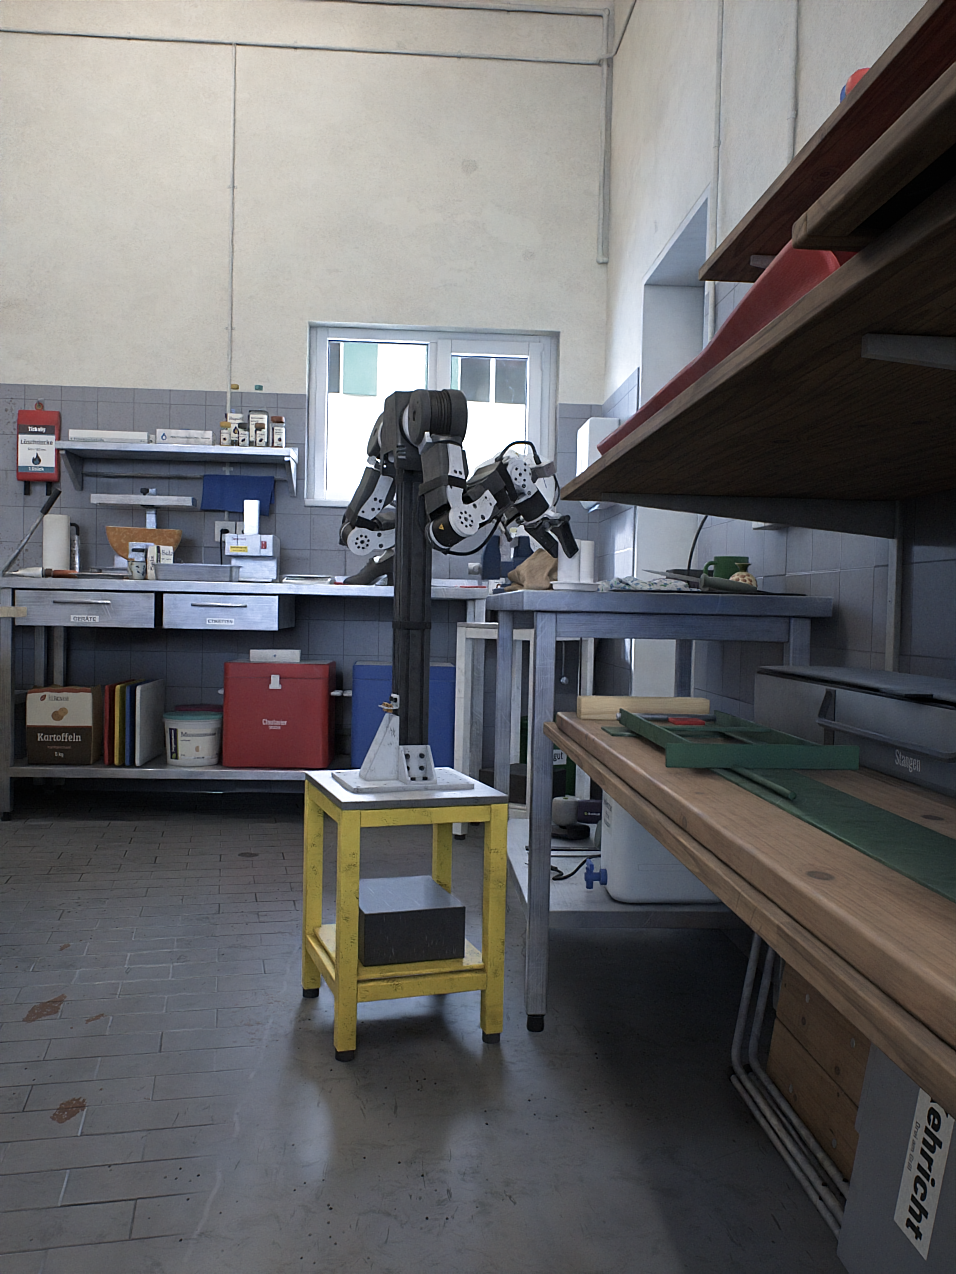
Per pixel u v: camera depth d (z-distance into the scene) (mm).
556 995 2311
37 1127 1682
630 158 4278
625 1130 1715
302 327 4672
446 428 1954
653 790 1116
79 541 4516
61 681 4573
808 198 1550
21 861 3387
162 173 4612
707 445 1274
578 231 4735
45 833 3800
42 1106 1752
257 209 4643
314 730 4101
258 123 4631
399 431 2060
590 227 4738
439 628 4754
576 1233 1428
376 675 4113
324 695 4103
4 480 4613
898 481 1566
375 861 3492
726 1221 1464
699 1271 1351
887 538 1831
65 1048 1981
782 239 1721
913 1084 1273
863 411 1043
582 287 4744
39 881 3152
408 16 4657
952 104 462
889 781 1331
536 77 4701
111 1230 1412
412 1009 2212
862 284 646
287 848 3652
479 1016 2182
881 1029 551
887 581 1874
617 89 4592
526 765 3985
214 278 4641
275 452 4402
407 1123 1722
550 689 2083
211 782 4712
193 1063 1929
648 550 4014
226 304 4648
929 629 1719
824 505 1814
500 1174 1573
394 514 2335
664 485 1680
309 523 4702
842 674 1588
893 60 1162
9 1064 1908
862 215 592
